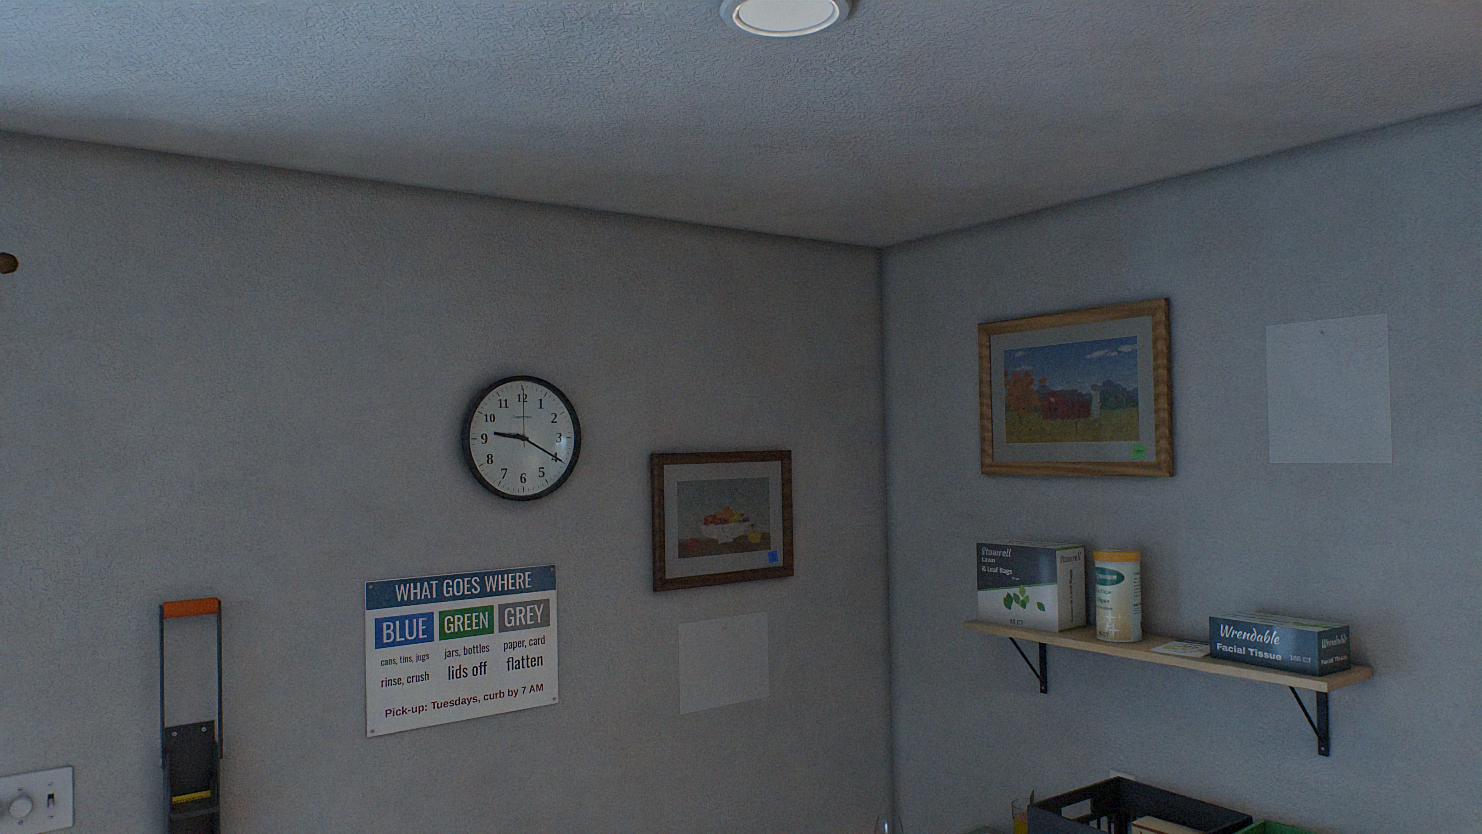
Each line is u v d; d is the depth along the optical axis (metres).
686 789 2.700
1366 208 2.048
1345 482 2.083
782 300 2.938
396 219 2.289
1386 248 2.019
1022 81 1.720
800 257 2.983
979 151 2.132
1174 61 1.642
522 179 2.279
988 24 1.481
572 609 2.519
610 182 2.321
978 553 2.651
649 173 2.251
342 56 1.552
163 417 2.008
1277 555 2.194
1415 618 1.981
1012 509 2.769
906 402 3.090
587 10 1.406
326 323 2.194
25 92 1.677
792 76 1.675
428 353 2.324
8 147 1.873
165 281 2.017
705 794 2.735
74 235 1.929
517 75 1.645
